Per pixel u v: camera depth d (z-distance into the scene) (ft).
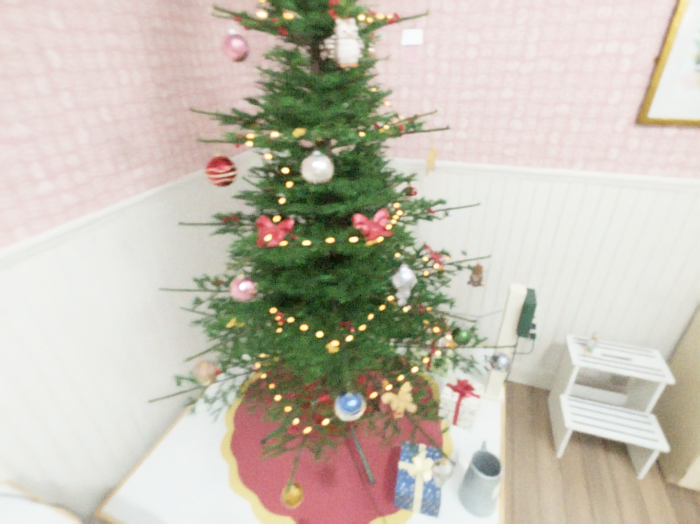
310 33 3.156
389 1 5.129
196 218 5.819
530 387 7.218
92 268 4.349
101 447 4.847
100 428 4.788
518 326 5.014
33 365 3.913
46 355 4.015
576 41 4.626
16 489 3.719
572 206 5.519
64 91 3.784
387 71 5.557
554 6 4.544
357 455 5.044
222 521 4.368
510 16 4.740
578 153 5.182
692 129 4.628
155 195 4.972
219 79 5.828
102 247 4.425
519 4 4.653
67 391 4.299
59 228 3.891
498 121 5.347
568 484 5.605
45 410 4.097
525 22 4.715
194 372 3.216
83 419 4.544
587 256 5.779
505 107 5.233
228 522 4.358
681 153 4.778
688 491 5.481
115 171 4.439
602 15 4.429
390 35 5.319
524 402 6.916
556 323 6.493
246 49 2.686
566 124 5.072
